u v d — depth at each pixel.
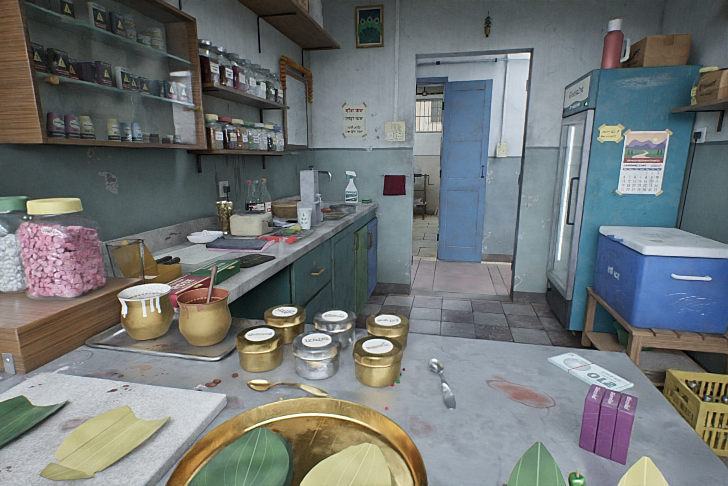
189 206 1.890
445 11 3.068
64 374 0.707
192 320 0.776
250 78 2.115
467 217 4.614
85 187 1.345
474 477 0.479
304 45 3.092
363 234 2.963
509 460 0.505
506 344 0.820
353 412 0.580
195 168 1.921
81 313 0.808
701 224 2.265
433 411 0.603
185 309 0.777
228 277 1.271
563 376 0.700
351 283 2.637
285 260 1.547
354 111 3.374
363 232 2.959
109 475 0.457
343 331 0.789
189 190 1.884
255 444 0.498
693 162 2.366
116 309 0.894
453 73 4.411
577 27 2.909
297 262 1.675
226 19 2.121
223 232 1.847
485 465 0.497
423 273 4.287
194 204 1.926
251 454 0.483
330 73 3.352
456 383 0.678
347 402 0.584
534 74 3.031
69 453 0.488
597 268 2.450
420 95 8.215
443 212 4.683
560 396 0.641
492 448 0.526
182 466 0.470
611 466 0.496
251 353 0.699
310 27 2.666
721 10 2.176
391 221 3.512
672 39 2.307
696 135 2.294
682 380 1.874
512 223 4.619
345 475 0.451
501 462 0.502
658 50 2.331
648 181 2.459
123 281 0.948
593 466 0.496
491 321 3.027
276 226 2.186
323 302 2.060
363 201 3.366
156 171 1.667
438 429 0.563
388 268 3.611
